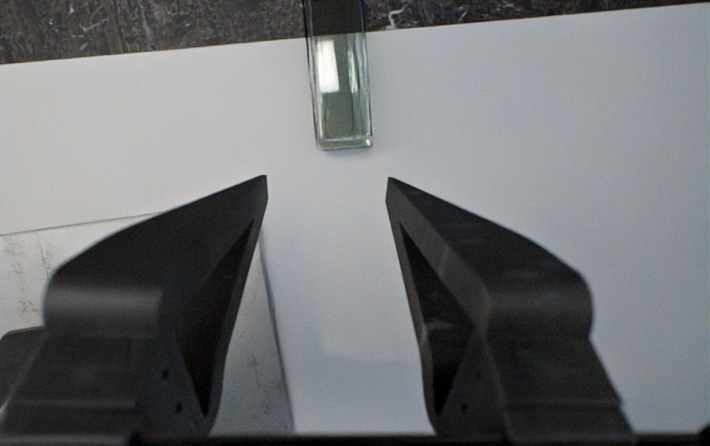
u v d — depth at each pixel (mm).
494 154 445
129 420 63
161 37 370
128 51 368
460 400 88
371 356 463
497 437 67
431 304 115
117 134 380
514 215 462
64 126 372
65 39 358
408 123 424
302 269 432
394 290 454
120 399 64
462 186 445
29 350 379
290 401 457
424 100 422
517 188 457
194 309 111
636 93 460
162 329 73
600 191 475
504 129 442
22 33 352
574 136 457
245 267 125
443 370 106
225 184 404
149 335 73
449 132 432
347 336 454
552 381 70
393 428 485
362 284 446
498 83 432
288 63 394
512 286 75
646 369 532
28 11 350
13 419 62
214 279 116
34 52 356
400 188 130
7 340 374
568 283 76
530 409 67
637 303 511
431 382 107
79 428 62
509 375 70
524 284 76
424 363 112
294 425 463
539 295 75
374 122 418
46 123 369
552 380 70
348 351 458
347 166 421
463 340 109
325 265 436
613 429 65
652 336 524
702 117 480
